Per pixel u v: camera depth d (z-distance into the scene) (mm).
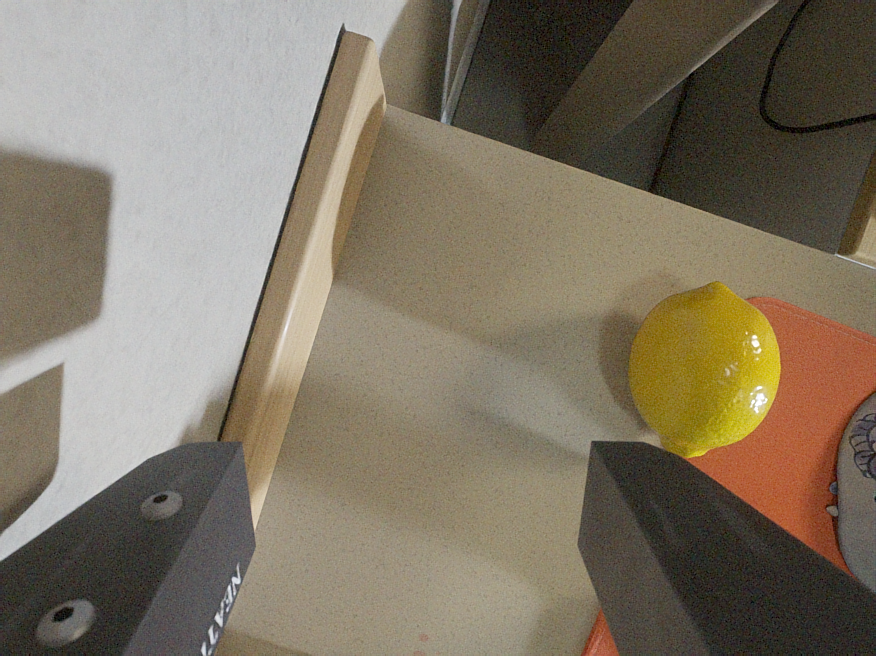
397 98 380
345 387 278
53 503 110
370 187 270
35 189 79
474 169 270
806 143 592
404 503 282
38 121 75
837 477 276
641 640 78
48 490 107
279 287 204
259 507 271
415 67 418
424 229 272
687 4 430
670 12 451
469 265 274
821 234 523
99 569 71
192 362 160
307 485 281
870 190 479
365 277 274
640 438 281
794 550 75
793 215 574
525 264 274
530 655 289
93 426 116
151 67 96
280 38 148
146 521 80
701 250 274
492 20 968
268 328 205
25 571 71
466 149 270
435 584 286
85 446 115
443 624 288
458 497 283
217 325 171
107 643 61
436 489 282
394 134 269
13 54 68
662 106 983
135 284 114
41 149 77
